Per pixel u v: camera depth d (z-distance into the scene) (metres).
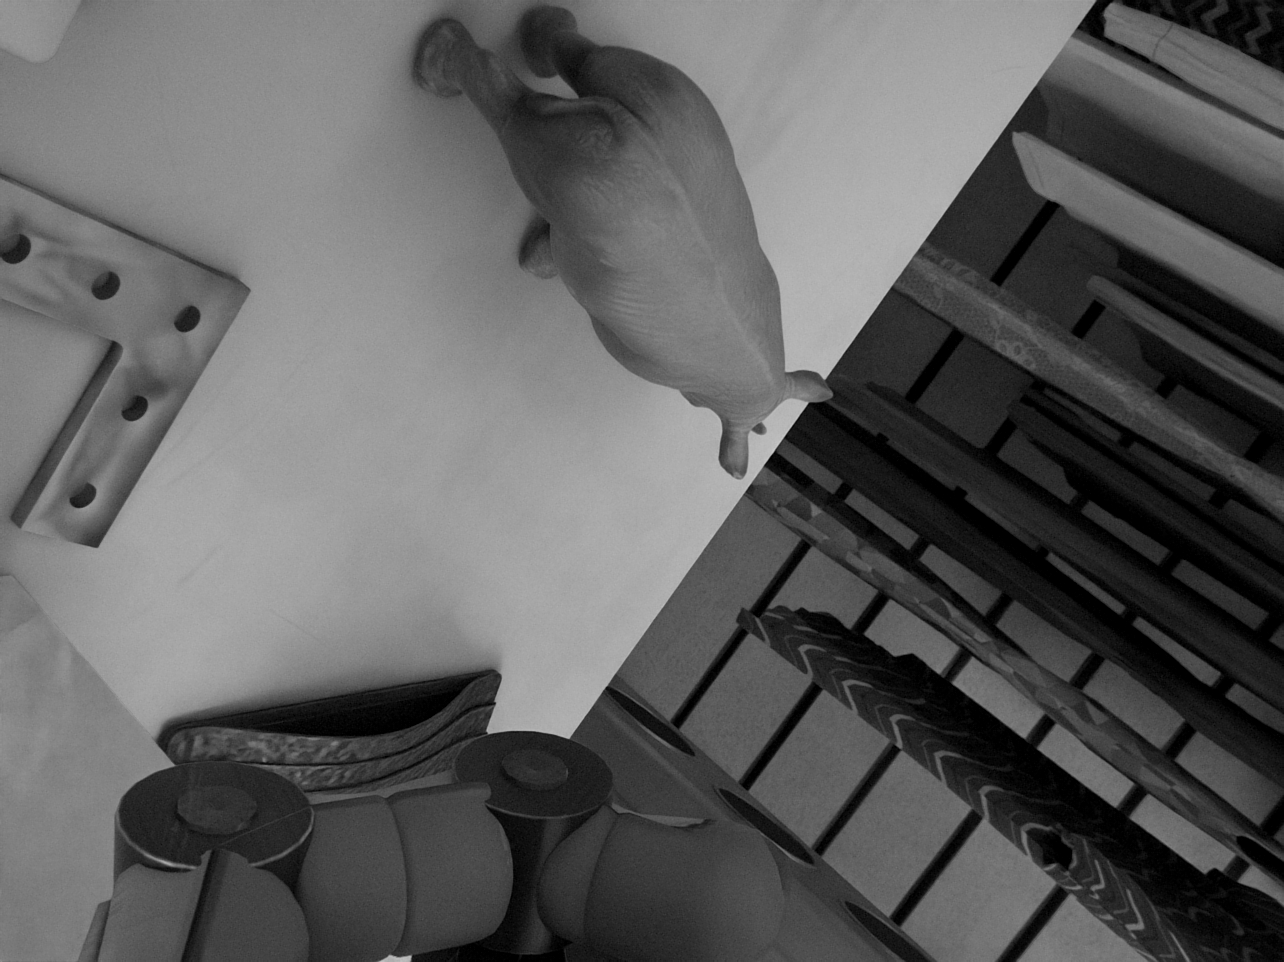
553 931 0.164
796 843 0.966
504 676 0.492
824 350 0.503
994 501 1.239
